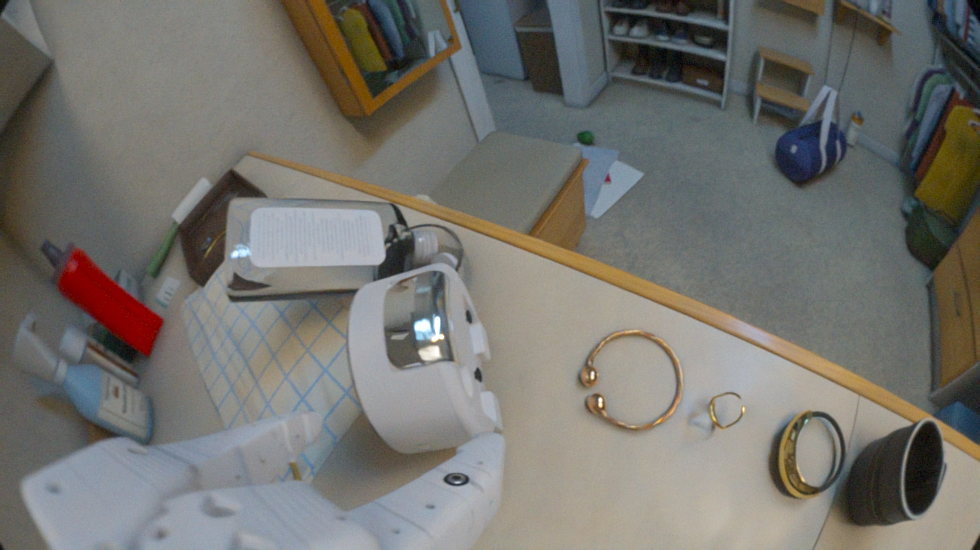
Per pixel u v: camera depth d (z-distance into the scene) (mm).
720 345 200
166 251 485
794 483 123
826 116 969
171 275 454
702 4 1424
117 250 443
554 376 222
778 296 1025
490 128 1318
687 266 1207
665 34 1568
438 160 1176
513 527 173
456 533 53
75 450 170
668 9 1414
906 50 524
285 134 709
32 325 124
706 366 196
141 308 339
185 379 306
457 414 145
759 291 1062
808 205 1178
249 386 275
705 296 1122
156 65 375
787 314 977
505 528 174
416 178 1127
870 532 79
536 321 247
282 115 680
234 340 314
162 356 343
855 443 124
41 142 198
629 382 206
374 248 242
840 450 128
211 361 307
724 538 132
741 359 190
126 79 330
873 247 944
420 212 343
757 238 1178
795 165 1184
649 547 145
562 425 203
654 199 1421
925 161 652
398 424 148
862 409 133
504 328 250
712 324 210
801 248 1087
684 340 210
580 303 246
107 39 243
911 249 809
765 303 1030
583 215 1258
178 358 330
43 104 168
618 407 199
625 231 1367
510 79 2378
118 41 269
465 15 2151
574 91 1872
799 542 108
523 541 167
